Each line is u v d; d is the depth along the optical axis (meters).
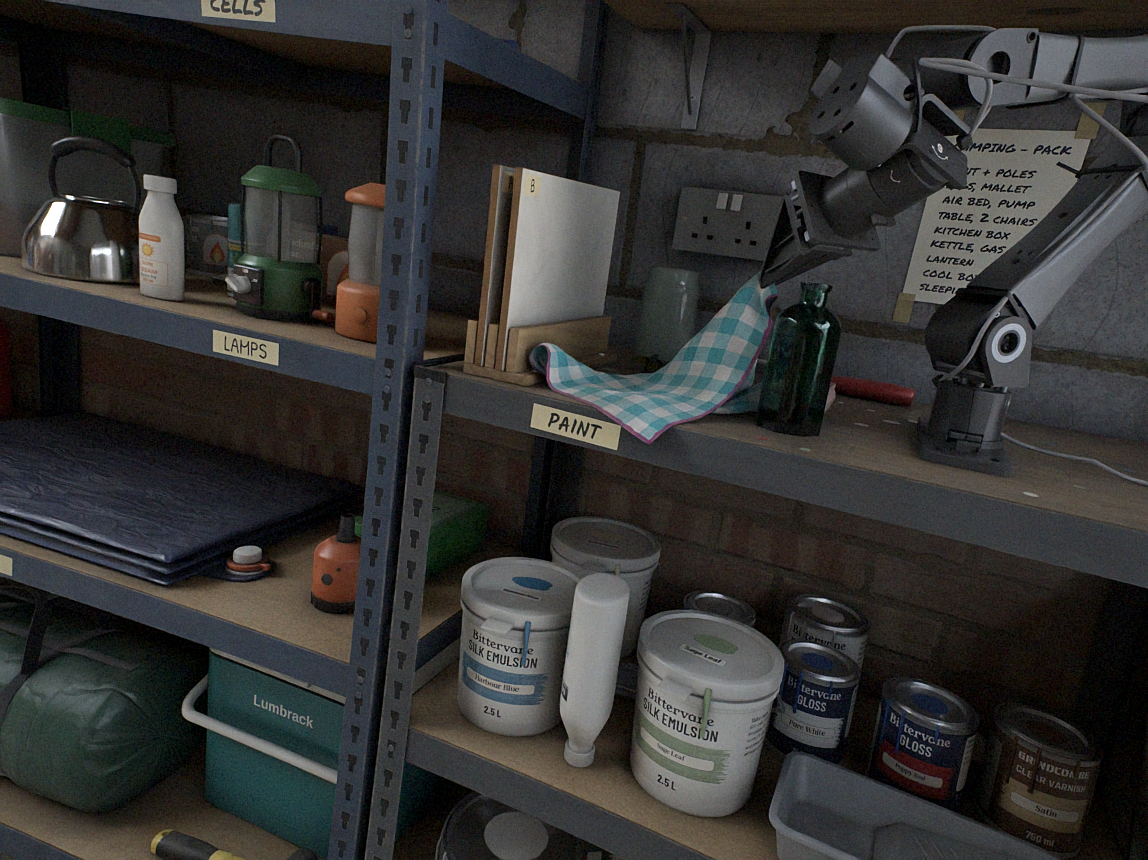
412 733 1.006
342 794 1.061
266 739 1.303
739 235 1.165
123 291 1.130
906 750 0.980
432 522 1.295
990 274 0.849
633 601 1.193
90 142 1.182
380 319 0.923
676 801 0.927
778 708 1.052
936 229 1.101
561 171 1.291
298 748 1.279
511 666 0.985
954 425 0.851
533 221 0.893
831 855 0.838
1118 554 0.686
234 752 1.337
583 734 0.949
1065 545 0.698
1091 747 0.969
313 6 0.890
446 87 1.334
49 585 1.210
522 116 1.302
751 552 1.273
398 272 0.903
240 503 1.362
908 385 1.146
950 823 0.925
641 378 0.960
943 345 0.845
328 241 1.265
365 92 1.393
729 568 1.292
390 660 0.999
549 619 0.970
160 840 1.280
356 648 1.016
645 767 0.946
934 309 1.119
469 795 1.166
